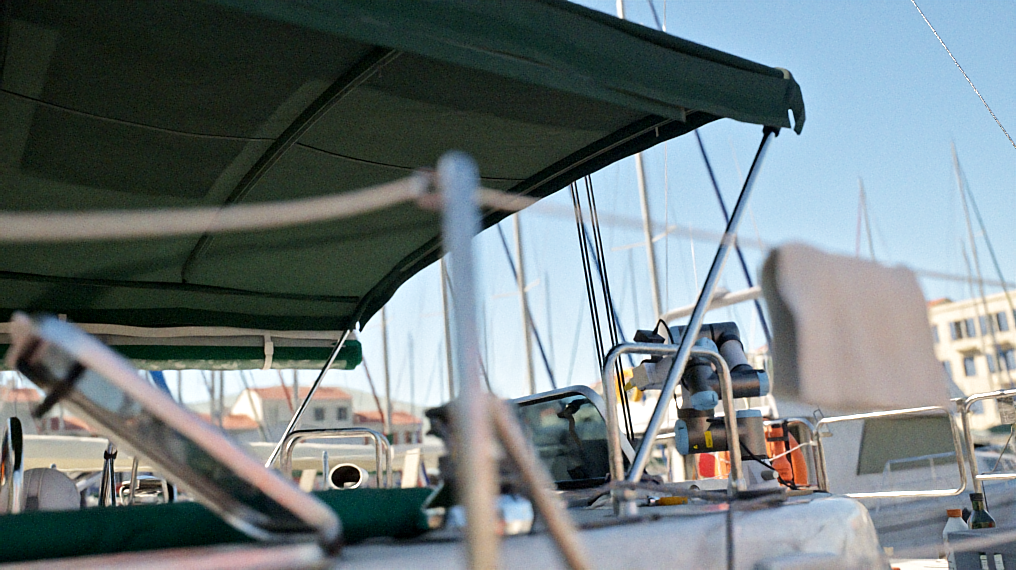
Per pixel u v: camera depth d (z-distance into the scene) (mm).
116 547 1153
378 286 3869
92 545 1137
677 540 1337
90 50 1995
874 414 3795
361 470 3560
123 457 5739
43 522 1118
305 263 3546
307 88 2240
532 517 1278
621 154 2654
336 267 3629
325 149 2646
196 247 3300
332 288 3789
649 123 2505
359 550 1203
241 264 3472
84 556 1132
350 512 1339
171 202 2929
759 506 1607
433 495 1305
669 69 1766
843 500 1862
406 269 3746
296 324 3743
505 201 671
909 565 3467
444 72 2121
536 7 1609
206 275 3526
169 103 2265
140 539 1169
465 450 597
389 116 2412
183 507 1228
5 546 1079
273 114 2395
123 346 3365
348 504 1345
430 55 1432
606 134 2654
